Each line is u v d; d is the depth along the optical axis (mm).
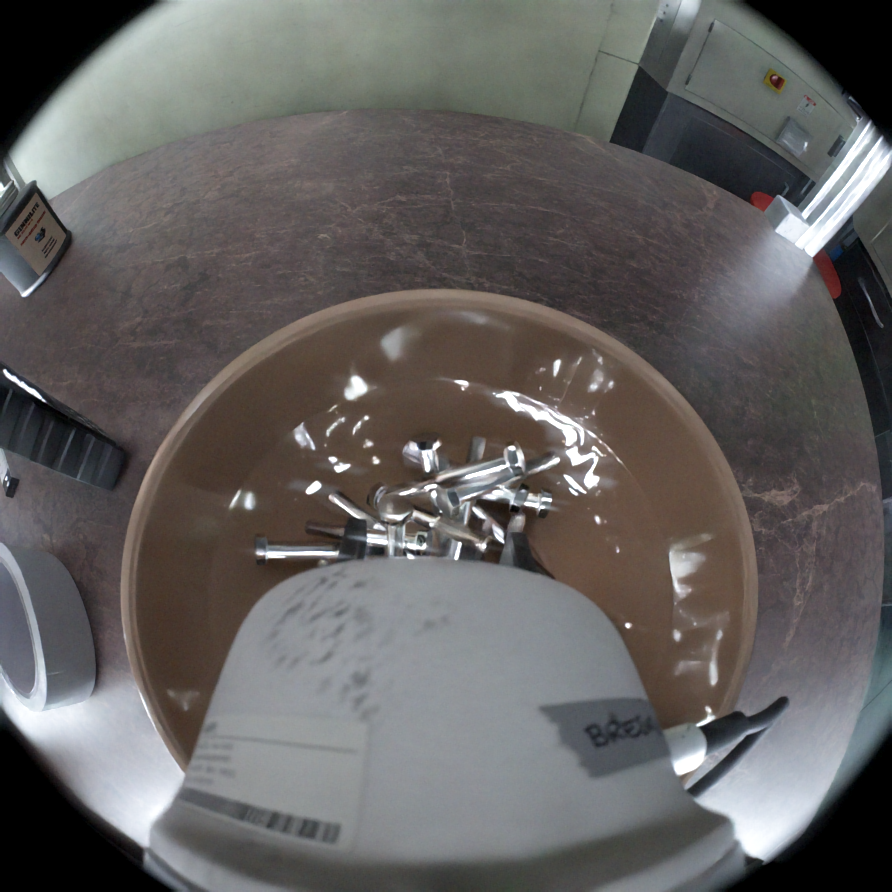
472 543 118
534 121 346
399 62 276
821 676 140
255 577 127
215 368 179
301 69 271
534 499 136
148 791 97
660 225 239
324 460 142
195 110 289
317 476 142
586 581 144
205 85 255
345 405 136
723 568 102
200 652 98
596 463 140
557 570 147
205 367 179
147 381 174
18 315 185
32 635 82
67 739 92
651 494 128
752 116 677
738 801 112
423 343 125
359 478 149
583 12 183
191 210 218
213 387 99
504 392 140
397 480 152
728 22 340
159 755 111
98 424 164
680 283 220
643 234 232
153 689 72
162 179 236
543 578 62
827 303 250
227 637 110
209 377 177
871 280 714
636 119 1044
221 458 111
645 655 119
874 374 783
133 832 74
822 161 656
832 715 126
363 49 255
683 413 108
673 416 110
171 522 97
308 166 235
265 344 104
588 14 184
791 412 198
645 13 159
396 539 116
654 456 122
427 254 208
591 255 219
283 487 134
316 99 319
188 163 243
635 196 248
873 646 142
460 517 128
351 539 81
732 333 212
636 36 196
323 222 214
